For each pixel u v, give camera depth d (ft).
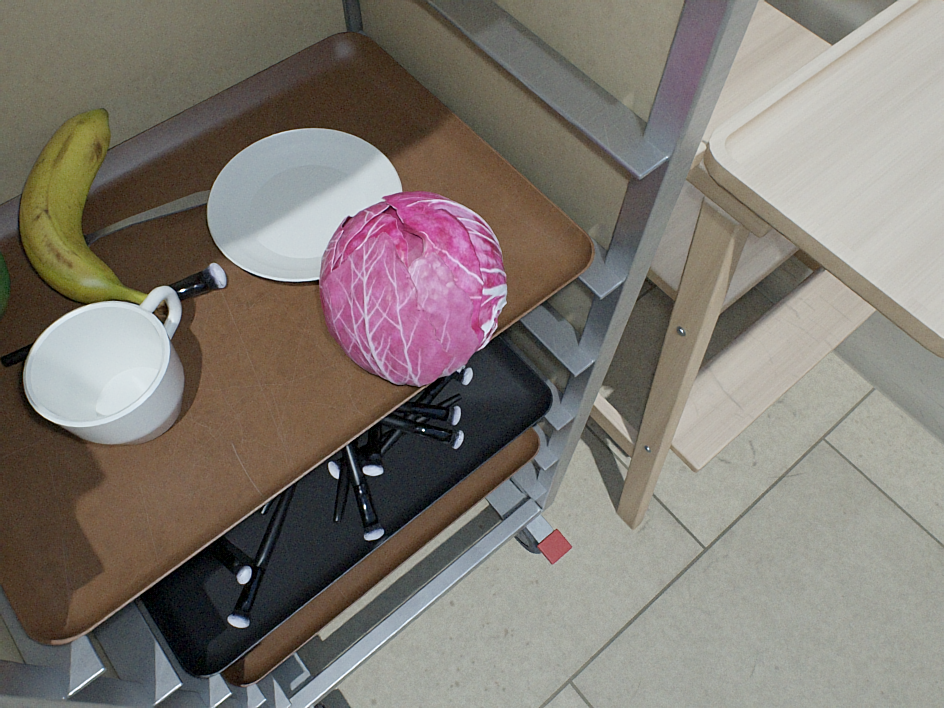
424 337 1.327
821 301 3.430
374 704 3.421
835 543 3.807
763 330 3.351
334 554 2.194
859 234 1.720
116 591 1.348
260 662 2.427
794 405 4.175
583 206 1.718
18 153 1.702
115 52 1.683
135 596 1.283
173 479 1.450
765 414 4.146
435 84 1.943
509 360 2.481
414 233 1.310
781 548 3.791
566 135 1.609
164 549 1.386
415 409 2.280
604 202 1.641
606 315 1.850
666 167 1.351
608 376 4.244
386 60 1.945
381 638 3.090
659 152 1.338
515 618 3.610
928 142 1.861
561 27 1.417
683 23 1.130
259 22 1.878
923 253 1.697
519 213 1.770
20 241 1.716
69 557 1.376
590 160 1.592
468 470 2.294
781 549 3.788
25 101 1.627
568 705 3.431
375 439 2.241
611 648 3.551
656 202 1.435
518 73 1.430
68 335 1.401
